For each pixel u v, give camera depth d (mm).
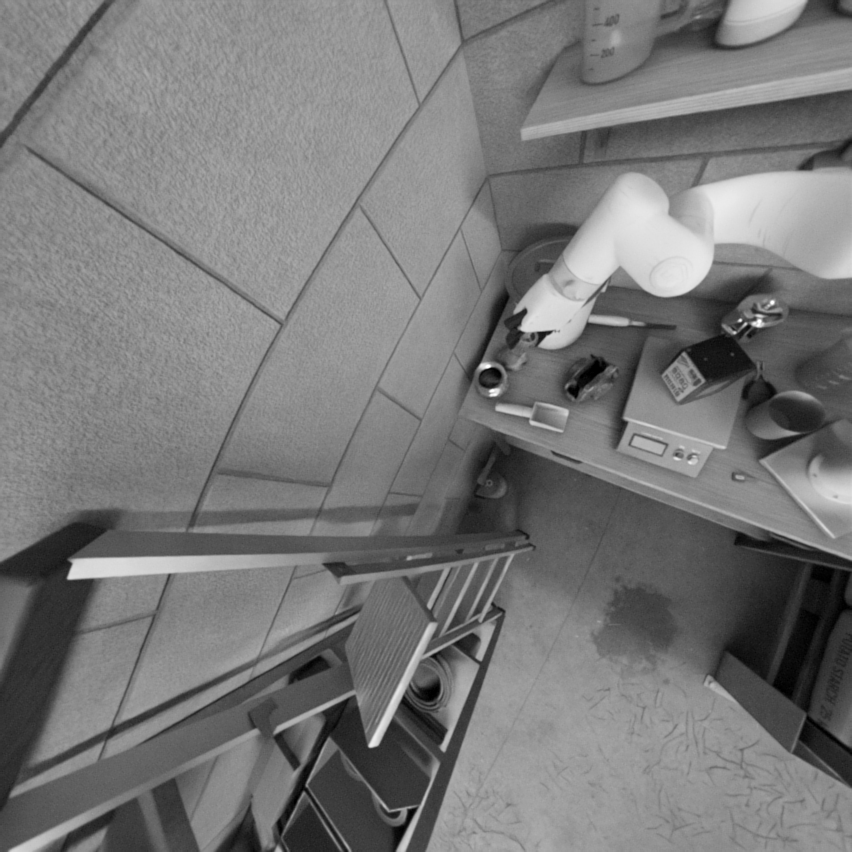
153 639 335
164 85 185
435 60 384
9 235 154
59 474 216
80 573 202
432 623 449
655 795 953
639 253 258
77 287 190
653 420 593
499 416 838
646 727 1034
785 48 217
